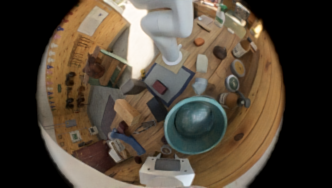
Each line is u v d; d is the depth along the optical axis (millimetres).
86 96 2422
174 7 64
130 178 393
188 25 111
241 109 211
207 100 205
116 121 618
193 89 387
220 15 142
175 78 419
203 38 336
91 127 2370
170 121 284
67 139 838
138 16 1640
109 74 1315
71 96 1548
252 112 125
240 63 222
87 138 1931
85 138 1830
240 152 81
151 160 142
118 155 1322
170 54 312
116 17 1105
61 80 788
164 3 60
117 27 1506
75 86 1591
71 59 867
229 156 113
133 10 1812
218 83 332
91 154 1335
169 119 260
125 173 583
